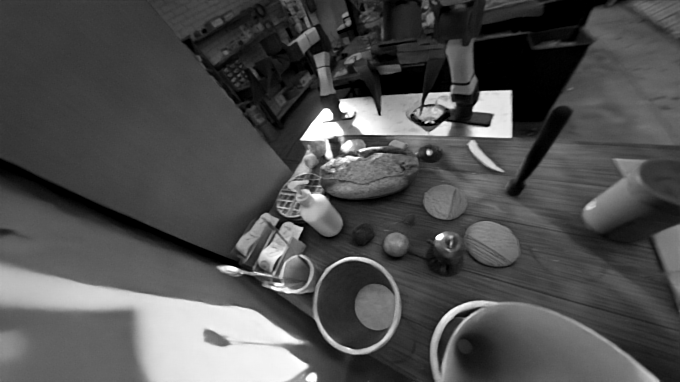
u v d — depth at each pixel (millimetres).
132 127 332
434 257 336
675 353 156
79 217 286
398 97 883
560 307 234
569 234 277
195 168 453
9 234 147
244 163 572
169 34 348
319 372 250
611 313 203
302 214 408
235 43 2650
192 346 175
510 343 164
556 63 959
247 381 168
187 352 163
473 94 525
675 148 259
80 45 247
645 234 204
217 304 306
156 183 385
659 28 1251
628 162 286
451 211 384
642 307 191
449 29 355
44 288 126
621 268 222
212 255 659
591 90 1239
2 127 196
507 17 851
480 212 368
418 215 425
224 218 542
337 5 3615
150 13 313
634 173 194
